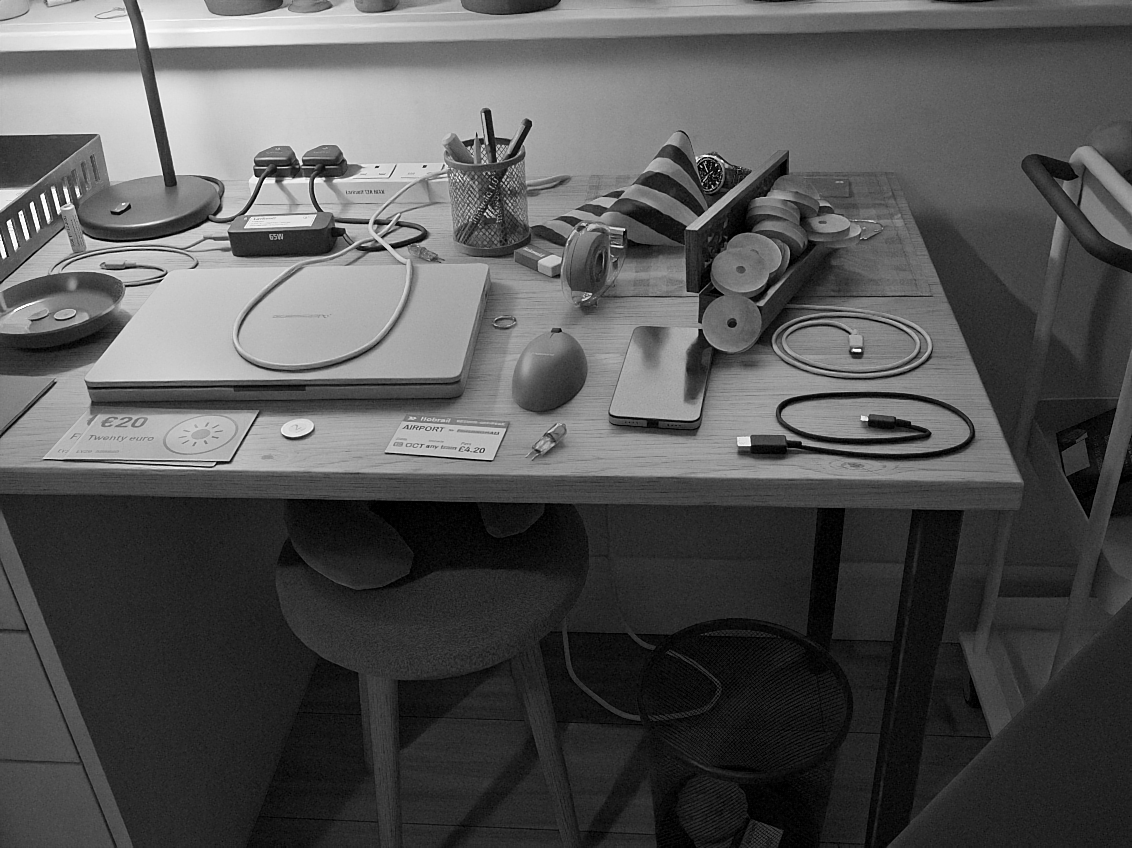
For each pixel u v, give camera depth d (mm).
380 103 1353
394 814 1287
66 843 1161
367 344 962
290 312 1030
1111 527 1266
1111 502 1120
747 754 1542
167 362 962
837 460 834
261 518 1495
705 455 847
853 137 1324
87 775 1102
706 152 1349
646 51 1292
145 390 942
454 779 1530
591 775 1525
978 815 284
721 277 978
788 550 1659
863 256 1120
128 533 1137
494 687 1668
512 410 912
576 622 1747
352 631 1124
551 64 1310
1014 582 1631
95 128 1402
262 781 1508
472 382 952
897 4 1222
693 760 1199
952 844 279
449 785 1522
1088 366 1456
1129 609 322
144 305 1056
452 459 858
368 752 1518
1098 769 287
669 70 1301
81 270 1181
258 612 1488
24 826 1151
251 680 1466
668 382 920
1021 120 1296
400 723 1618
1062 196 1076
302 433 894
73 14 1367
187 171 1422
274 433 900
